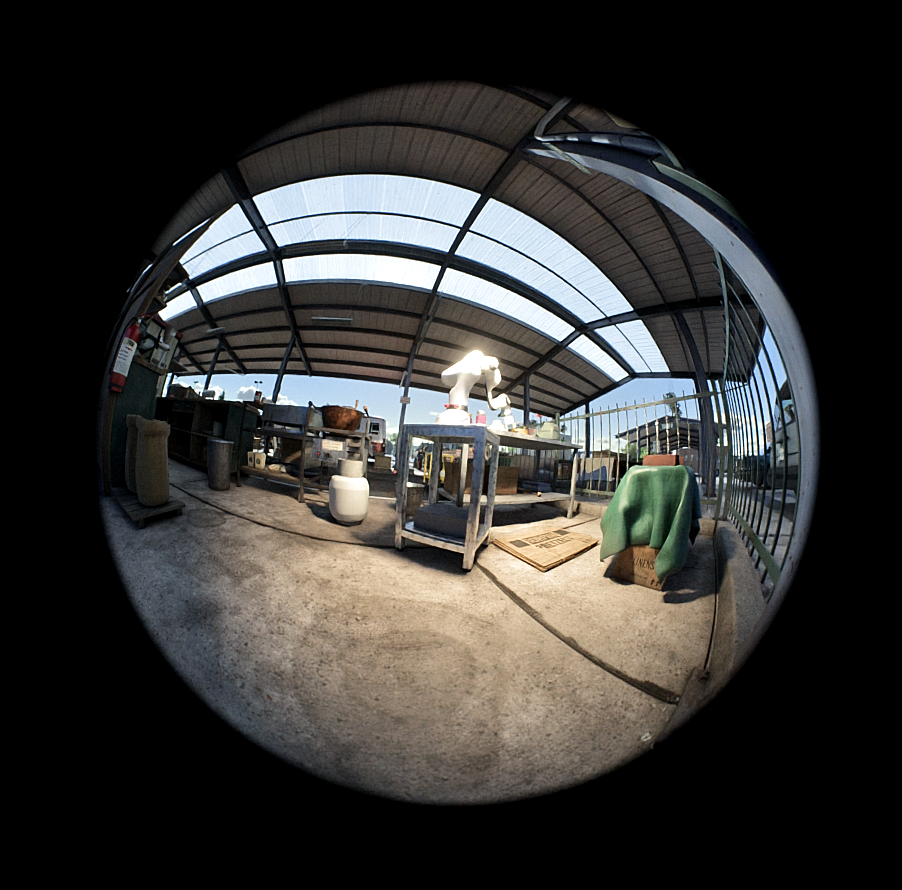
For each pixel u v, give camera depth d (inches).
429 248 129.62
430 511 40.27
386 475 187.98
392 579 26.48
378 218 79.86
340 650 9.12
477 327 250.17
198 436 34.57
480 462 33.71
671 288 59.98
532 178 31.97
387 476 180.61
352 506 45.46
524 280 162.06
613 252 70.02
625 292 109.21
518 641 13.75
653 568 16.27
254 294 108.18
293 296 146.60
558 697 4.34
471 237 109.96
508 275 160.89
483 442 33.93
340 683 4.99
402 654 11.19
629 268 76.07
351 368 329.83
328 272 134.17
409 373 265.57
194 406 29.91
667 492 18.00
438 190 54.83
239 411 49.36
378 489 108.30
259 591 10.80
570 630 13.67
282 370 201.07
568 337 241.96
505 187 46.51
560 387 385.28
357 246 113.07
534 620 17.33
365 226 86.80
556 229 75.25
